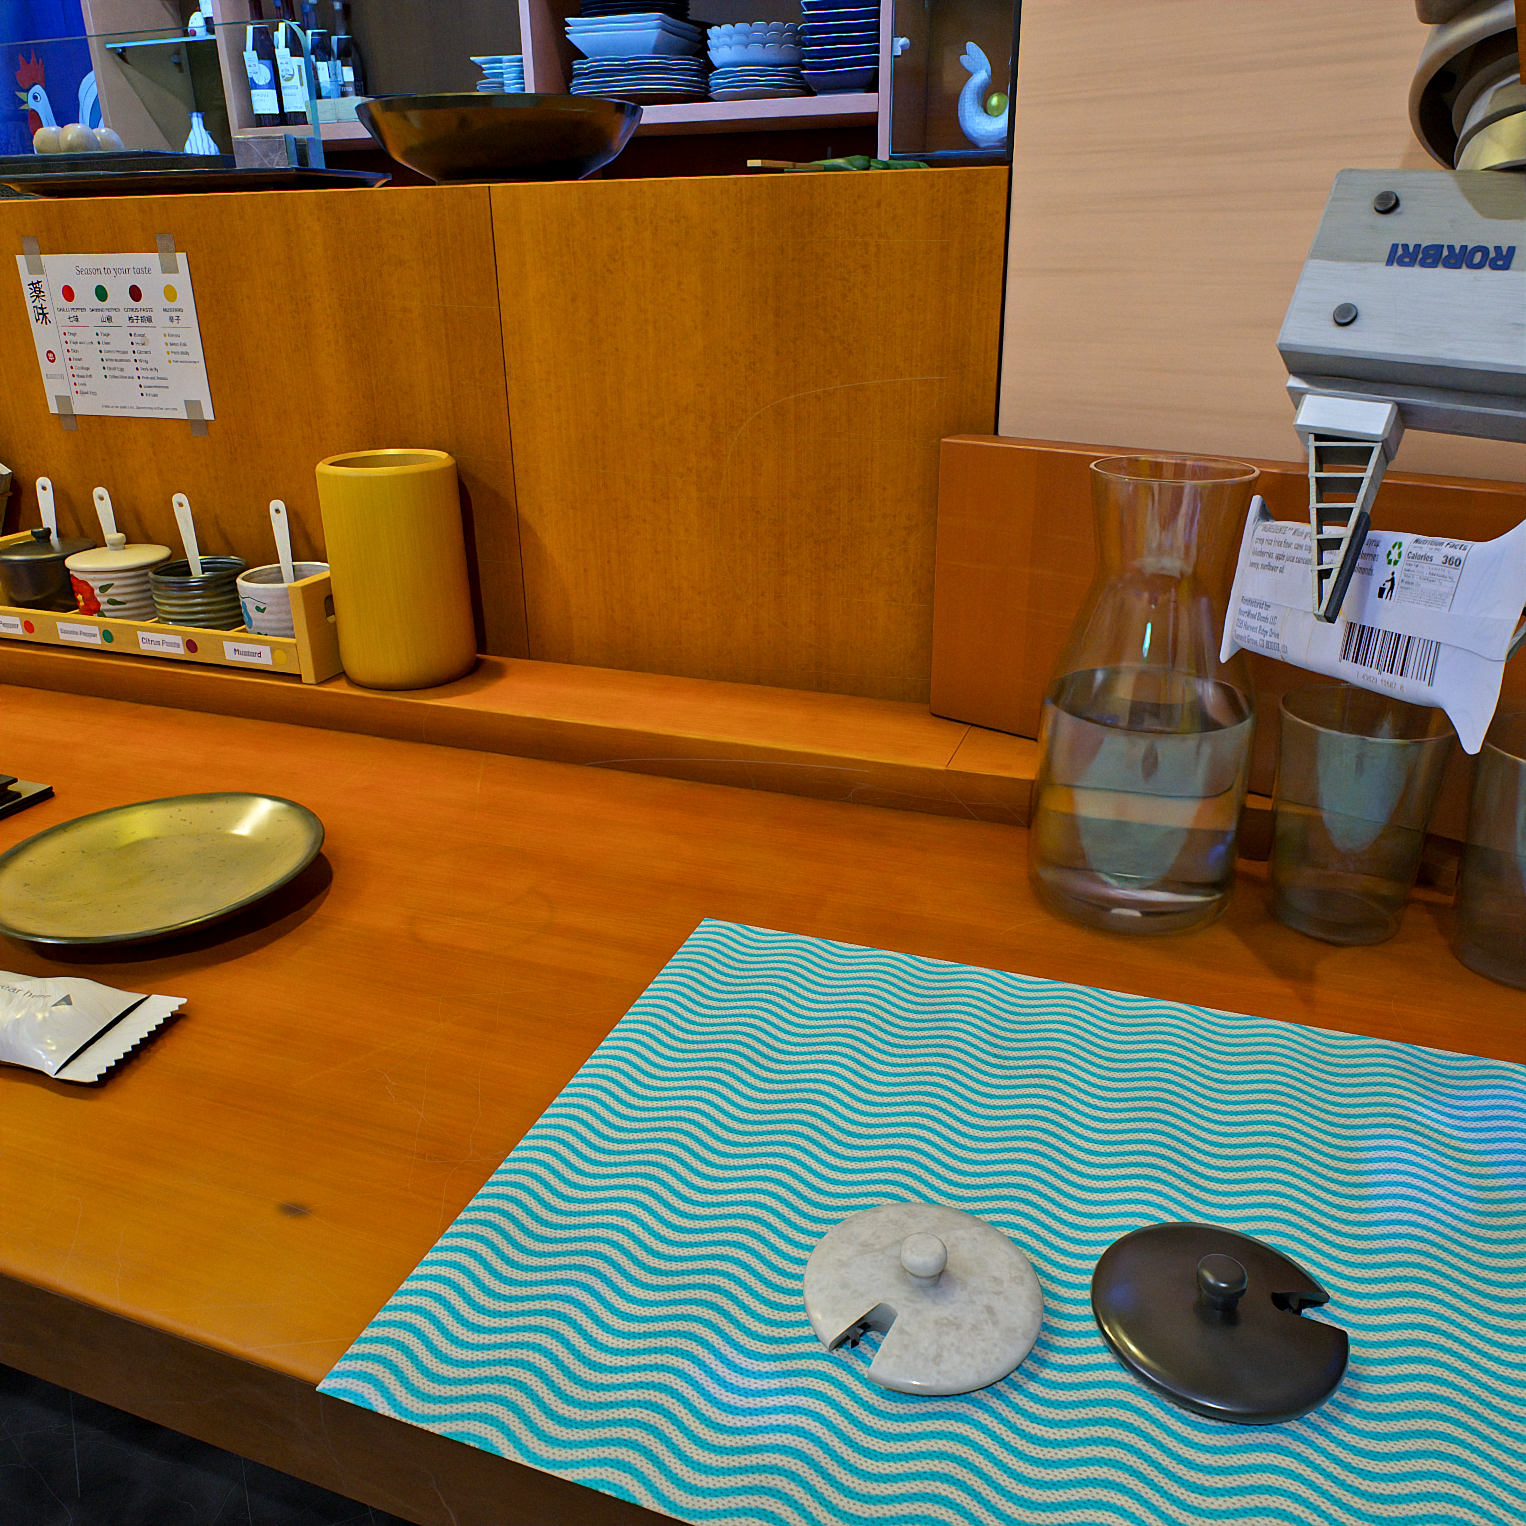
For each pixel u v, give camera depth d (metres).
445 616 0.789
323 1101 0.456
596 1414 0.331
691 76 2.762
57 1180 0.419
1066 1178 0.412
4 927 0.536
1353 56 0.530
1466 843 0.586
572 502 0.797
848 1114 0.444
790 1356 0.348
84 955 0.554
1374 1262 0.377
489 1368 0.345
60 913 0.570
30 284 0.888
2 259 0.890
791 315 0.705
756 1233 0.391
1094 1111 0.444
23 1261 0.385
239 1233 0.395
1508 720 0.546
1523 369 0.324
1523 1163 0.416
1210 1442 0.321
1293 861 0.618
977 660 0.707
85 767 0.757
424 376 0.803
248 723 0.824
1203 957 0.540
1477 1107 0.443
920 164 0.797
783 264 0.697
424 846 0.650
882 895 0.595
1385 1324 0.355
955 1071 0.466
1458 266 0.336
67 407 0.916
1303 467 0.577
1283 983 0.520
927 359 0.688
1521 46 0.308
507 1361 0.347
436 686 0.803
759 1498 0.308
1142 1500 0.306
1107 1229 0.391
